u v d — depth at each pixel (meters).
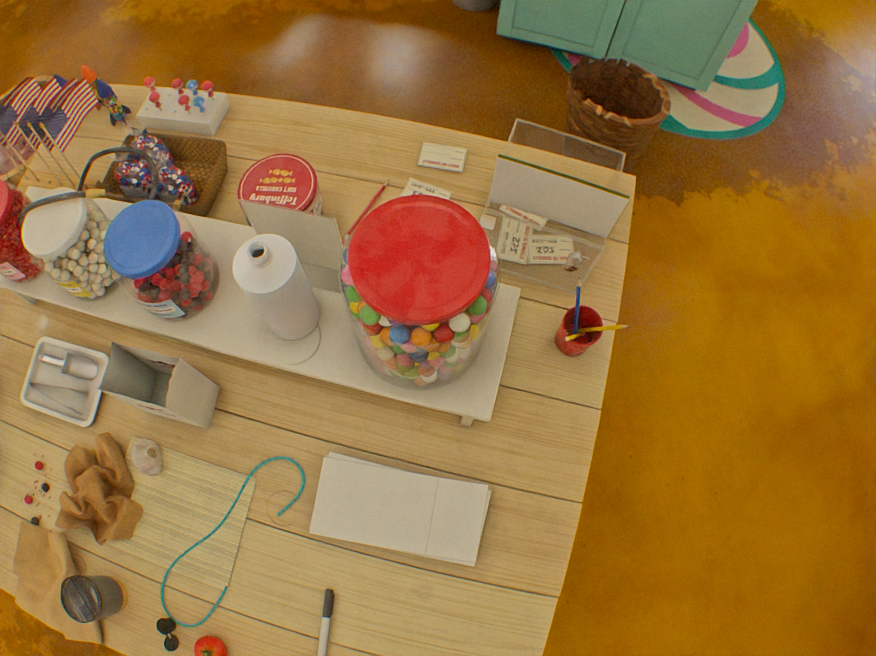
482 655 0.927
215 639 0.887
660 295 1.994
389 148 1.202
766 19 2.495
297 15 2.343
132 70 2.251
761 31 2.458
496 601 0.956
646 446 1.843
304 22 2.329
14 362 1.045
